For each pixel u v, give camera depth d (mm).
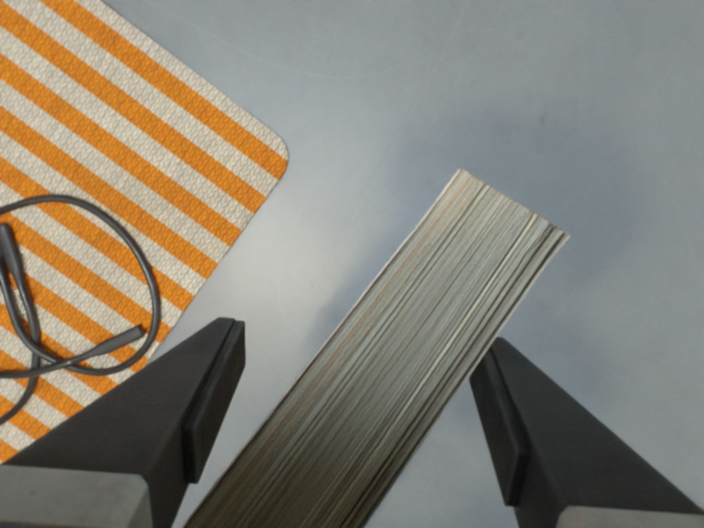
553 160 378
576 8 365
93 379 395
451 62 370
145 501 61
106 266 384
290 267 388
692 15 365
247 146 373
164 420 73
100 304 388
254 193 377
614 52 368
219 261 384
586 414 82
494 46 368
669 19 366
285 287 390
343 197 382
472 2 365
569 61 369
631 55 369
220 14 366
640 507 64
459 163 378
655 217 383
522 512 77
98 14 362
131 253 383
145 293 387
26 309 381
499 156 378
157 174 376
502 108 373
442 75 371
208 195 378
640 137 376
